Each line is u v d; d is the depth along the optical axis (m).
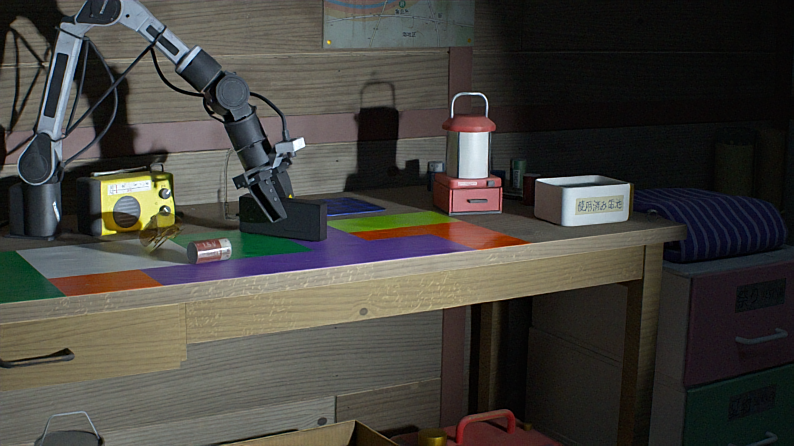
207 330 1.774
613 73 2.791
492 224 2.158
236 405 2.446
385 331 2.595
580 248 2.057
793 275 2.410
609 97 2.796
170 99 2.266
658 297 2.213
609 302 2.502
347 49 2.434
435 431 2.319
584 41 2.733
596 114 2.781
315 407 2.538
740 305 2.343
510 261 1.986
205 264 1.818
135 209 2.048
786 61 3.084
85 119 2.189
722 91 2.982
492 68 2.618
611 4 2.756
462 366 2.708
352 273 1.840
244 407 2.455
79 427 2.282
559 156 2.751
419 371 2.657
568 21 2.701
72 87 2.166
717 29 2.941
